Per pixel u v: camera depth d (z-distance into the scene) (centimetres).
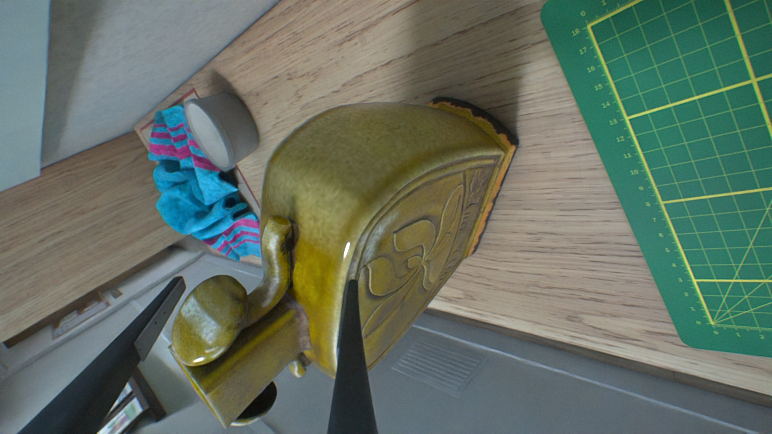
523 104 25.6
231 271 418.2
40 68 19.6
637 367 143.0
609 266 27.3
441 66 28.3
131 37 28.8
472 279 37.8
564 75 22.7
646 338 28.2
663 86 19.9
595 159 24.3
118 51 30.8
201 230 71.9
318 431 180.0
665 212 22.8
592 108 22.6
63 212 97.4
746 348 23.6
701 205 21.4
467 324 200.4
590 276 28.7
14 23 14.0
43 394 335.2
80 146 87.1
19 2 12.8
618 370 146.8
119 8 22.8
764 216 19.8
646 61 19.8
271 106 46.6
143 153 107.3
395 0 28.1
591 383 148.0
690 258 23.2
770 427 113.9
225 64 48.9
